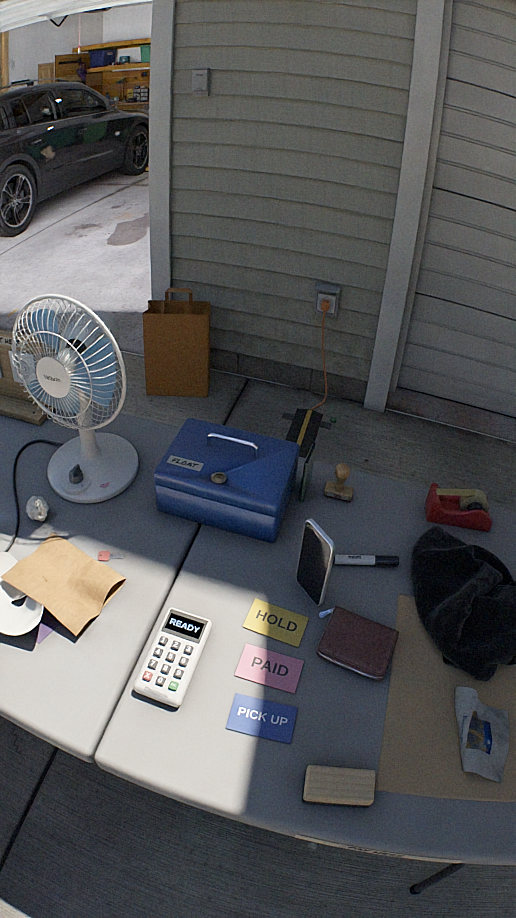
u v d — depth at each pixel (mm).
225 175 2230
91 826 1145
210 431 1082
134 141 6585
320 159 2071
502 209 2117
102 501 1049
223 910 1000
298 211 2239
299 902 1025
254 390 2740
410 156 1911
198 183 2279
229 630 848
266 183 2201
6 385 1258
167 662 773
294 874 1089
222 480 974
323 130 1989
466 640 805
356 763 678
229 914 992
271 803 629
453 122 1961
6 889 941
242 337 2704
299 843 1160
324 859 1123
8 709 693
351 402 2713
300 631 851
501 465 2403
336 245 2281
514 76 1722
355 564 960
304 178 2143
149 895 1014
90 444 1063
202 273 2552
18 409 1237
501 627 803
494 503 2200
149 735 696
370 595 915
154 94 2031
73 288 3668
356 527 1038
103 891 1002
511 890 985
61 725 688
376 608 894
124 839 1131
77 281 3770
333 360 2623
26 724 683
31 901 933
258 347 2705
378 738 709
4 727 1327
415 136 1853
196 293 2627
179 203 2364
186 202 2353
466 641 803
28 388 934
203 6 1755
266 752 690
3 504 1019
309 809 623
